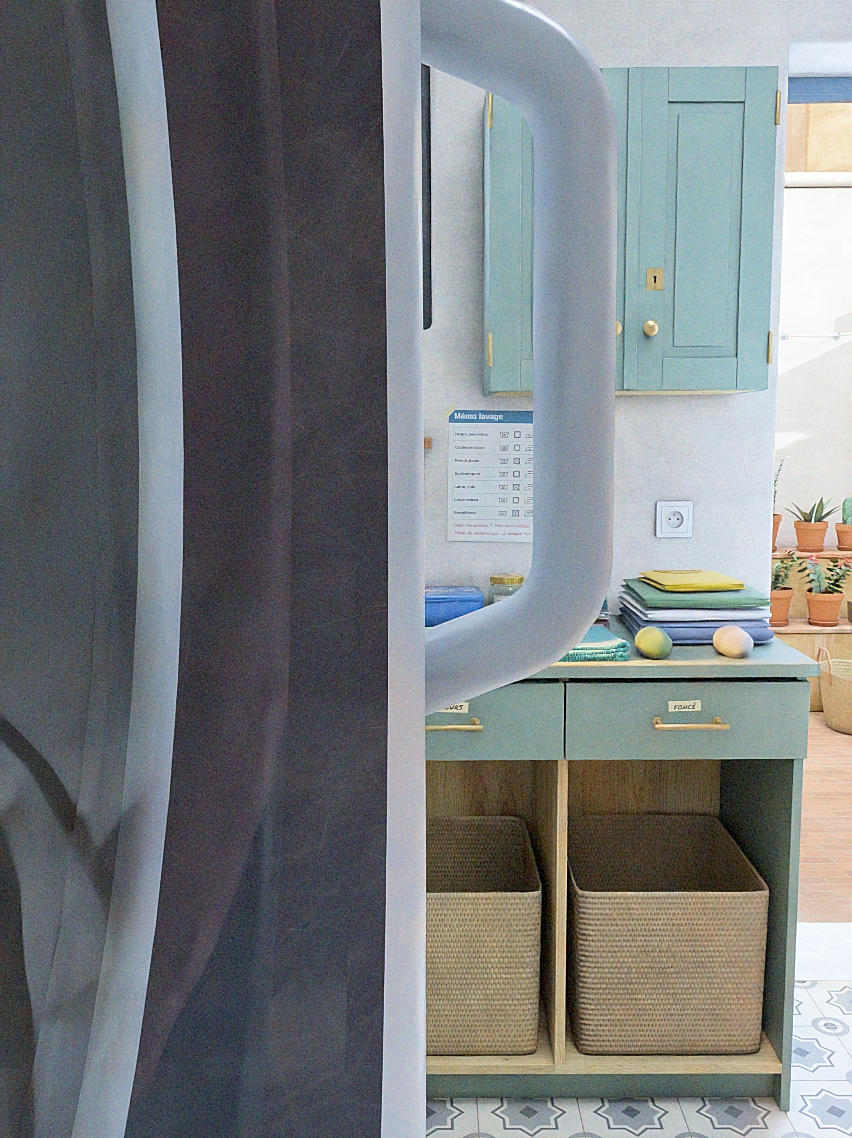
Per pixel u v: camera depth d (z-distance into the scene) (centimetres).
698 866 246.5
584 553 23.7
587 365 23.3
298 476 19.5
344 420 20.2
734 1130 202.4
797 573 519.2
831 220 523.8
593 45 230.0
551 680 208.9
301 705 19.0
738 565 244.4
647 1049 209.2
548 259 23.3
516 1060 208.5
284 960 17.1
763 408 239.7
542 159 23.2
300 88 18.5
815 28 229.2
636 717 195.6
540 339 23.7
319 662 19.4
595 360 23.3
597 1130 202.6
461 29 22.1
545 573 24.0
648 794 250.5
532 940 206.3
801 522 521.4
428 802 251.1
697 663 193.8
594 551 23.8
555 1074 212.0
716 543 243.7
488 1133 202.0
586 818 245.3
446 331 238.0
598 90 22.8
